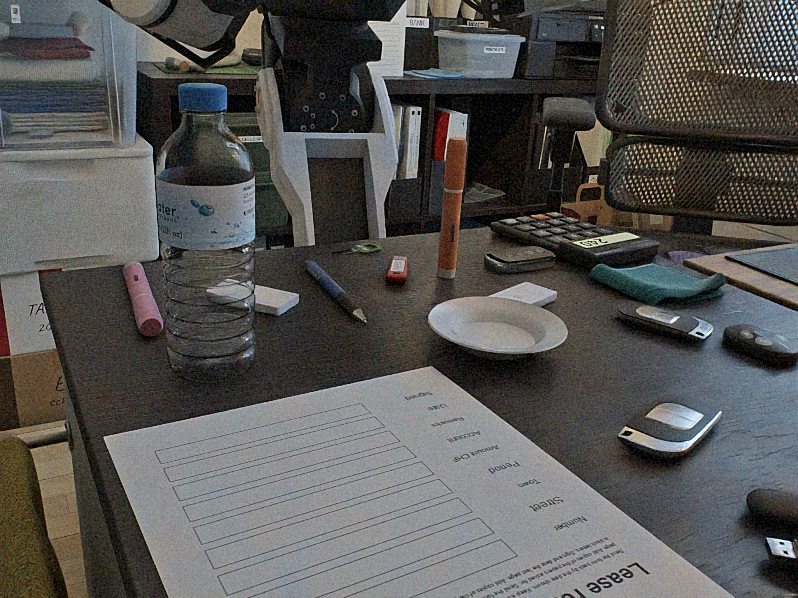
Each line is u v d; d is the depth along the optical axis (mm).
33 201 1578
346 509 364
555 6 815
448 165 642
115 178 1638
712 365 540
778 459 430
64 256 1645
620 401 483
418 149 2114
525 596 318
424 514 364
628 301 623
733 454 432
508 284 672
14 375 1702
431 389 481
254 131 1857
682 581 332
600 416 463
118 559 345
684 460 423
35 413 1754
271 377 486
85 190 1618
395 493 378
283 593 311
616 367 528
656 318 589
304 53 977
